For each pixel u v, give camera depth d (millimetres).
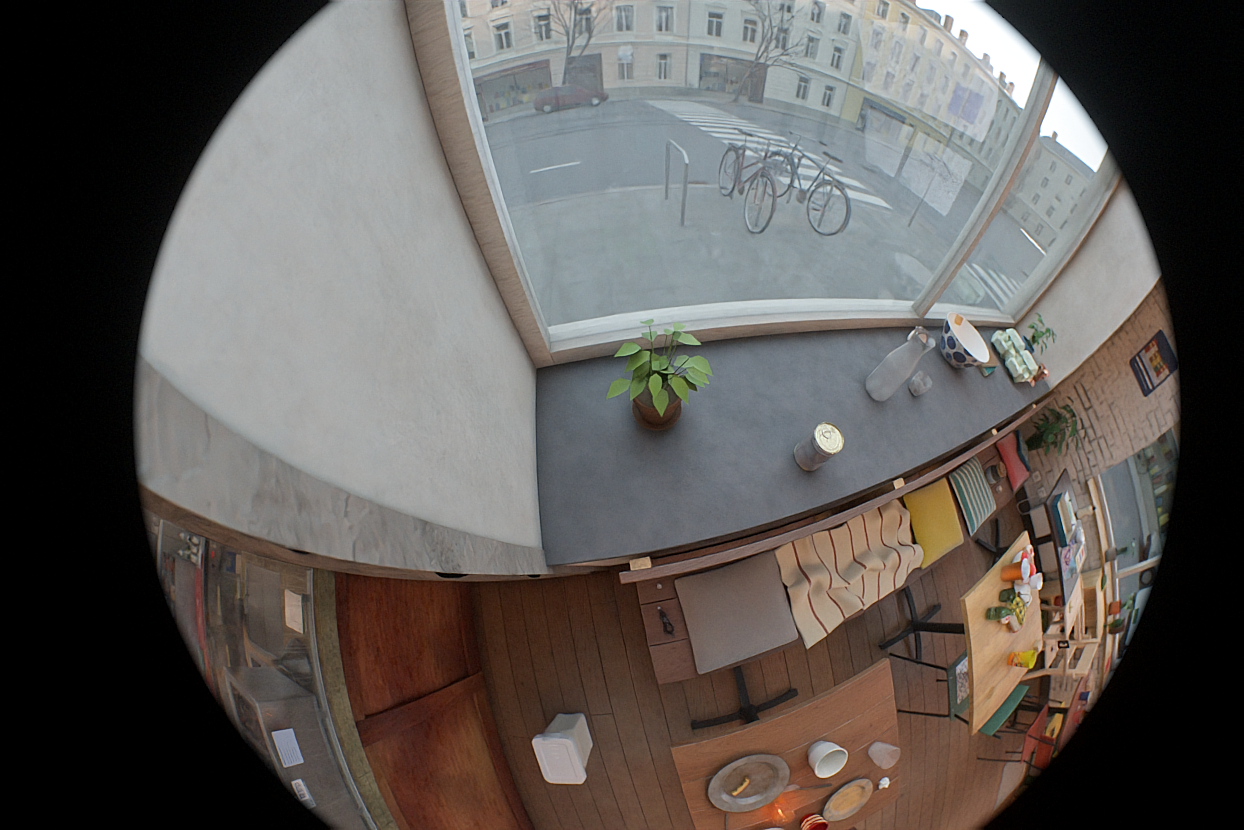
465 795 425
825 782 366
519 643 1171
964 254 585
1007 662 400
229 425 51
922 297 832
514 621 1225
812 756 404
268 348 81
